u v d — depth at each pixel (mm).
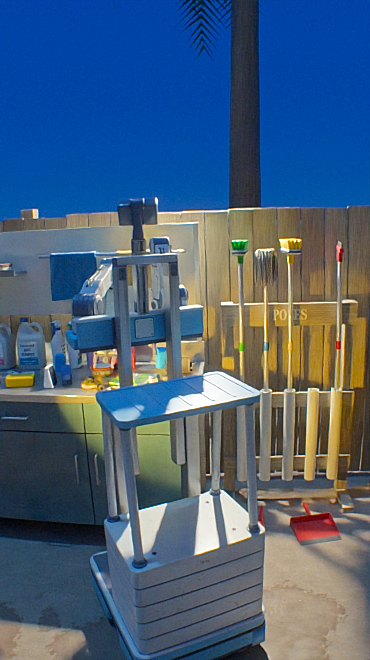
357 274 2955
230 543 1626
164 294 1883
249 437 1655
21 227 3082
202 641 1640
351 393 2847
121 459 1832
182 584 1565
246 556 1665
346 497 2872
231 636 1697
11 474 2520
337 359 2774
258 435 3191
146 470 2442
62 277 2815
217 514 1812
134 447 1862
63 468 2483
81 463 2468
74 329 1894
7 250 2942
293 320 2801
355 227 2907
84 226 3047
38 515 2552
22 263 2948
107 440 1696
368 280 2955
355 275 2957
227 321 2835
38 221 3065
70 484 2497
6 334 2900
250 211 2946
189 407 1522
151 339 1910
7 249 2941
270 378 3117
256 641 1771
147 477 2449
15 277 2967
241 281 2742
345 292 2979
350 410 2886
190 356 2952
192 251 2849
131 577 1501
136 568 1504
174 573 1544
